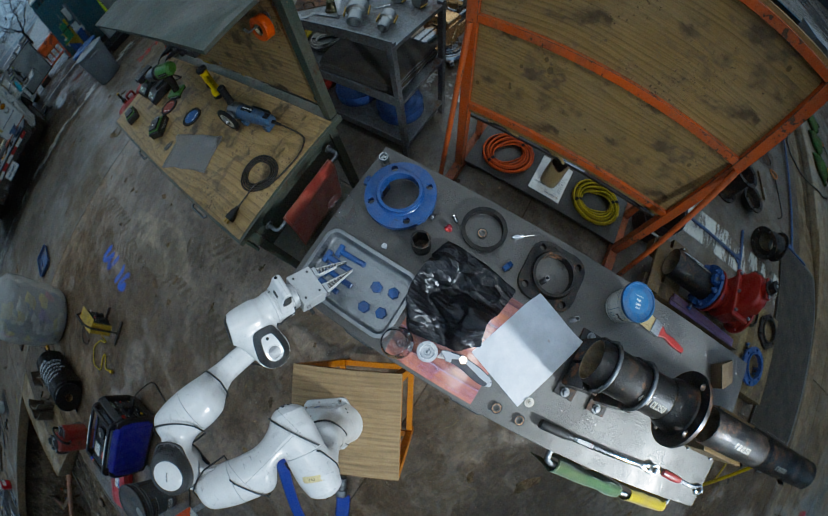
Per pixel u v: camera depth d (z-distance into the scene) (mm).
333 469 617
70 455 1338
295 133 1119
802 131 2278
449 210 1019
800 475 566
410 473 1478
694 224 1889
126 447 1205
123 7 754
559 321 896
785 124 526
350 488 1447
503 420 814
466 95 1398
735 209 1924
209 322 1759
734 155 767
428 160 2076
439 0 1332
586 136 1214
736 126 695
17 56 1790
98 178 2230
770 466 650
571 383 768
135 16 674
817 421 1208
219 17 545
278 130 1129
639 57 770
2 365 1464
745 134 687
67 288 1840
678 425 578
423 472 1479
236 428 1546
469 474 1466
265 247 1161
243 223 1006
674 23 596
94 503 1250
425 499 1425
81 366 1607
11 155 1728
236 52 1022
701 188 987
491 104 1387
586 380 670
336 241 991
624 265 1814
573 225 1907
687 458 716
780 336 1543
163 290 1830
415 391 1628
